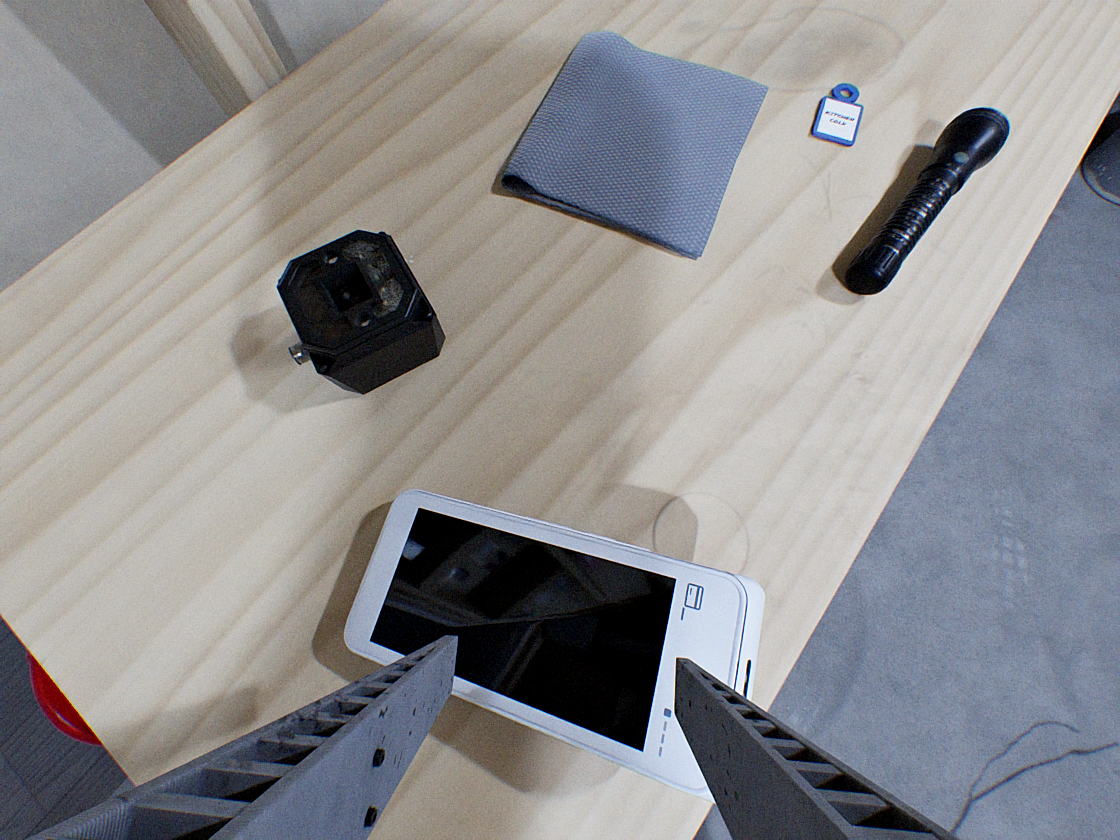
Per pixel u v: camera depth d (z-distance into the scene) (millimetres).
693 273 304
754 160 333
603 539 210
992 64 362
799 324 291
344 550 251
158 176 334
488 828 212
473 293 301
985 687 982
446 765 220
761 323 292
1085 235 1339
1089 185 1391
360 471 265
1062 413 1171
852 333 289
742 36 374
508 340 290
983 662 997
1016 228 313
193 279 306
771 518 254
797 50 368
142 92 373
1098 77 357
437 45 374
